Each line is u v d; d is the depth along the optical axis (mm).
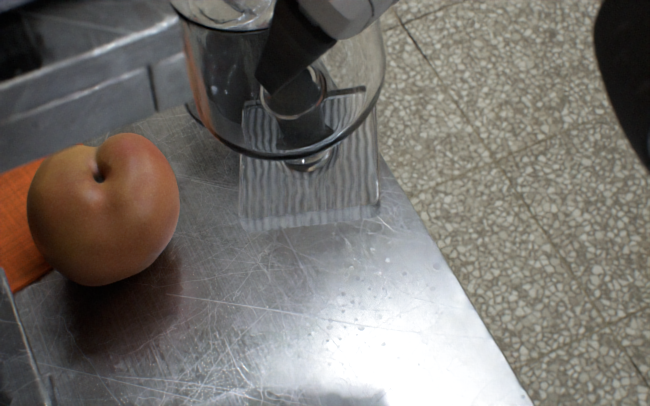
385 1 526
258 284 860
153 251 834
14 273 872
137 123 952
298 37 550
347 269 864
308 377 815
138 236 820
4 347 718
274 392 810
